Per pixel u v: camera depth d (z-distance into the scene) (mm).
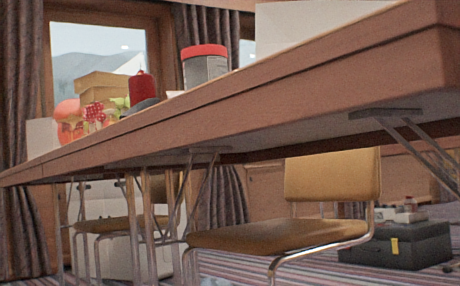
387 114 760
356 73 370
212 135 557
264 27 609
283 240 1170
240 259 3537
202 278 2970
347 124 1002
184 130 616
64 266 3880
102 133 890
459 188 2635
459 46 323
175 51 4372
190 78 743
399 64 335
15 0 3575
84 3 4073
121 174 2846
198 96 575
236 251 1225
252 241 1169
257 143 1354
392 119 820
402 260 2662
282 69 441
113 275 3115
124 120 791
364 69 363
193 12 4332
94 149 946
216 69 740
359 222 1340
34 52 3514
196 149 1262
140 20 4517
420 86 322
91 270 3244
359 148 1308
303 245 1204
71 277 3358
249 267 3195
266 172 4798
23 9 3504
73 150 1071
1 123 3490
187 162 1559
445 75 309
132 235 1582
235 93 509
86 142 981
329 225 1304
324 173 1553
